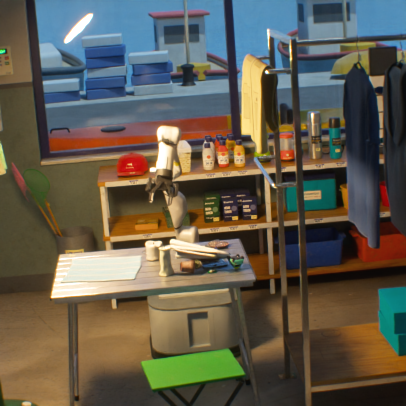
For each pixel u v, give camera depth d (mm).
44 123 5530
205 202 5303
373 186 3600
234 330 4512
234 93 5579
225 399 4102
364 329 4200
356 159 3804
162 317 4457
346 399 4007
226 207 5313
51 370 4528
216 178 5618
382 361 3849
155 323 4497
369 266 5370
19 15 5281
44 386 4352
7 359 4690
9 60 5313
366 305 5078
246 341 3694
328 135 5654
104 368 4516
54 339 4918
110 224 5447
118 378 4393
